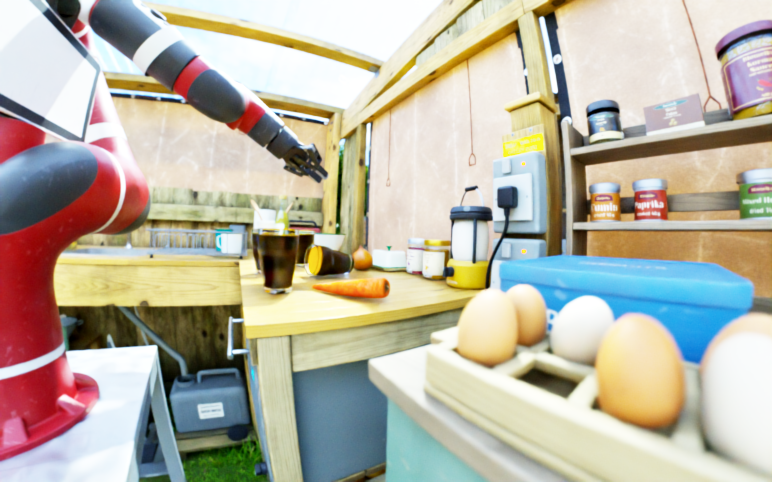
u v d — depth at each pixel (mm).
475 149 790
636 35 374
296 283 577
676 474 54
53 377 194
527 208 436
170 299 767
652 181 300
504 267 269
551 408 102
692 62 298
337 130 1647
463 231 587
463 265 575
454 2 775
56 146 193
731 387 54
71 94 250
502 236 464
